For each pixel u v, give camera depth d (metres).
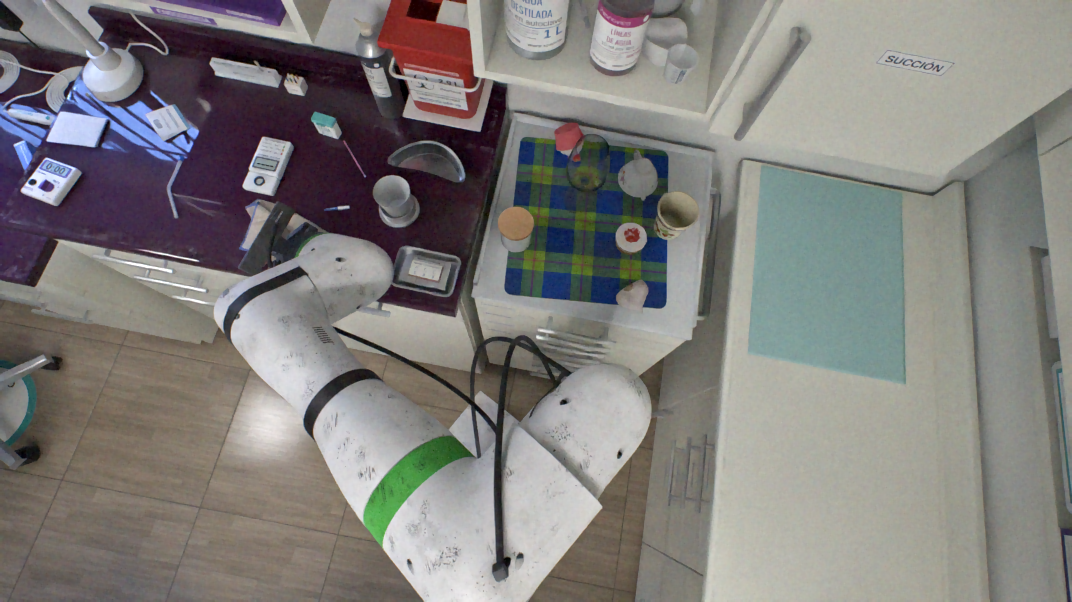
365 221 1.115
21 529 1.700
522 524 0.488
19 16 1.214
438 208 1.133
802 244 1.202
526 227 1.098
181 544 1.713
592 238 1.185
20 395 1.819
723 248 1.494
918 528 1.034
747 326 1.137
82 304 1.463
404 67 0.960
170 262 1.199
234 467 1.791
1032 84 0.580
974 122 0.645
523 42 0.722
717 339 1.395
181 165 1.128
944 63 0.575
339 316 0.762
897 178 1.249
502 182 1.210
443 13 0.917
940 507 1.048
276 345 0.639
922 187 1.263
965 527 0.993
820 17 0.551
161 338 1.904
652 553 1.602
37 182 1.077
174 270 1.138
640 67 0.762
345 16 1.089
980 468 1.005
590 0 0.793
